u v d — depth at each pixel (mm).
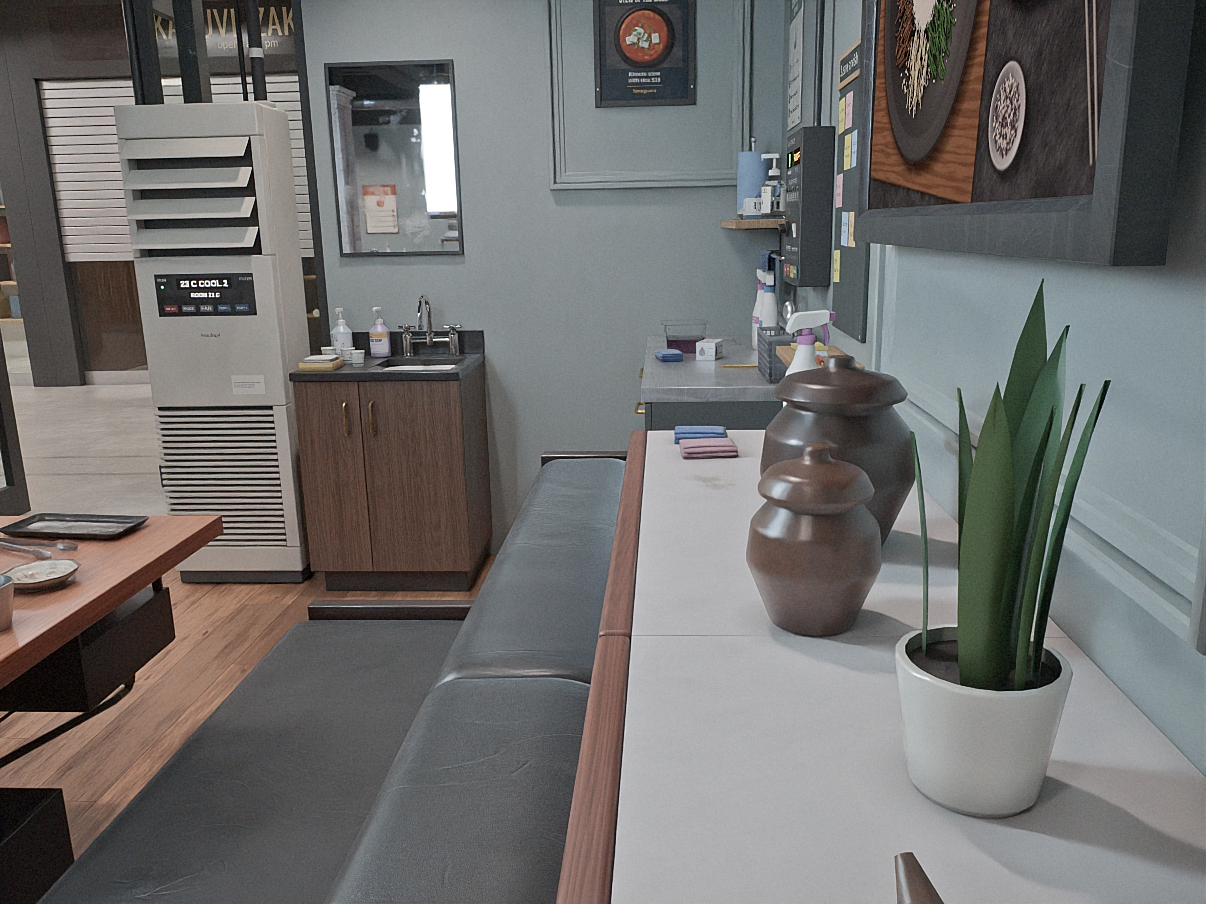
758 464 1781
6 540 1844
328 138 3583
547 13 3413
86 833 2162
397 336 3729
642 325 3682
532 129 3535
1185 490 796
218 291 3387
